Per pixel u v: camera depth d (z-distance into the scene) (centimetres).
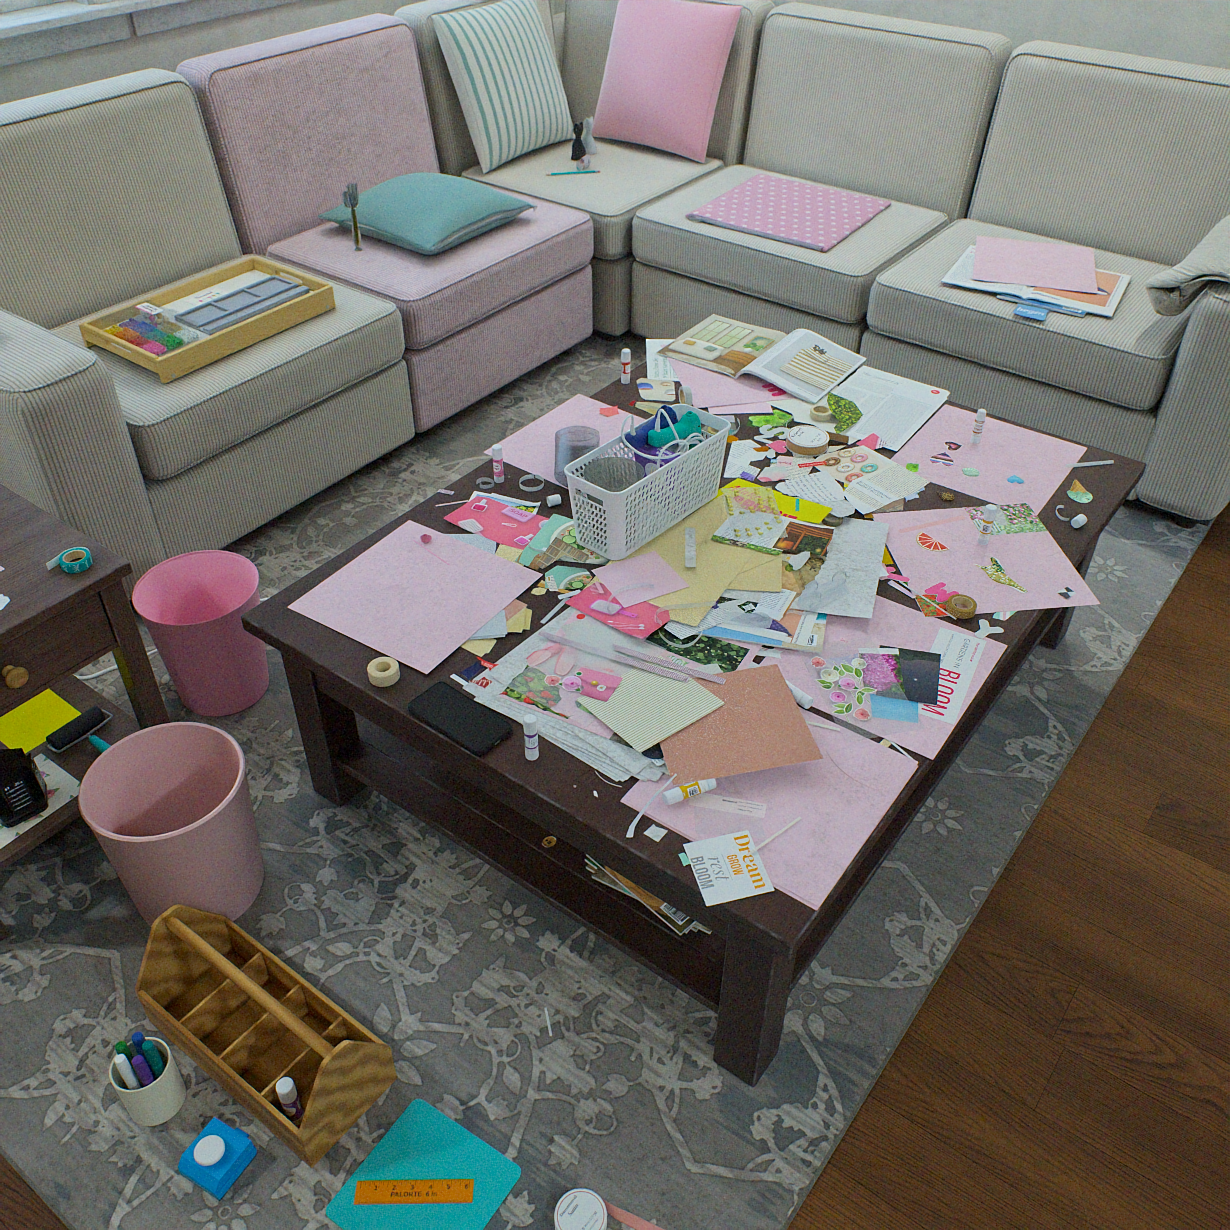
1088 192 311.3
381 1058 165.0
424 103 346.5
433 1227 154.9
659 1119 166.8
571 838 166.5
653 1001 181.7
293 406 265.5
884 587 193.5
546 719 167.7
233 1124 166.0
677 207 333.5
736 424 235.9
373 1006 180.8
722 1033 167.2
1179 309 259.1
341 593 191.5
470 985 183.8
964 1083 172.1
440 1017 179.4
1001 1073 173.4
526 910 195.1
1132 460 225.5
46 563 176.1
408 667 177.4
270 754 223.2
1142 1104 169.7
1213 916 195.6
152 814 197.5
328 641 182.1
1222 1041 177.6
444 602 189.4
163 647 218.6
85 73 307.4
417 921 193.3
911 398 244.3
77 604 176.2
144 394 245.3
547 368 349.2
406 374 294.6
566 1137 164.7
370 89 328.2
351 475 301.7
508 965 186.7
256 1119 166.6
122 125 274.8
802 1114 167.5
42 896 196.9
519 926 192.6
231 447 258.8
